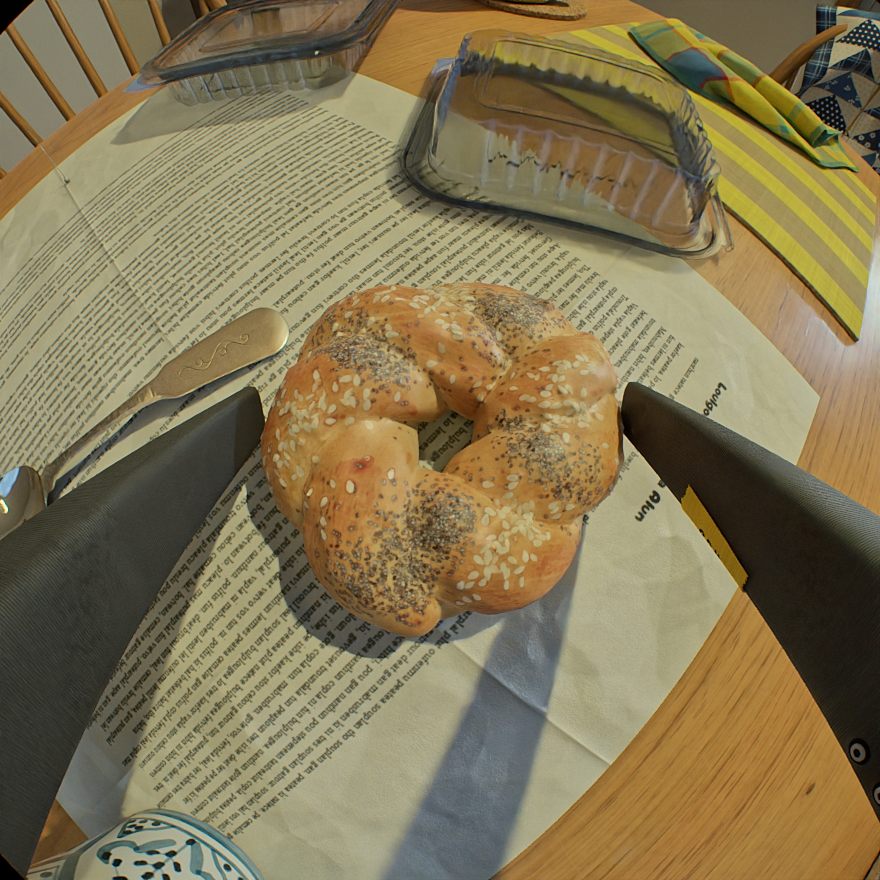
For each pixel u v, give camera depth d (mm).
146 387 100
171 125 146
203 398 108
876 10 356
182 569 95
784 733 90
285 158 137
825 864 71
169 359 111
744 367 124
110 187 133
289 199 131
